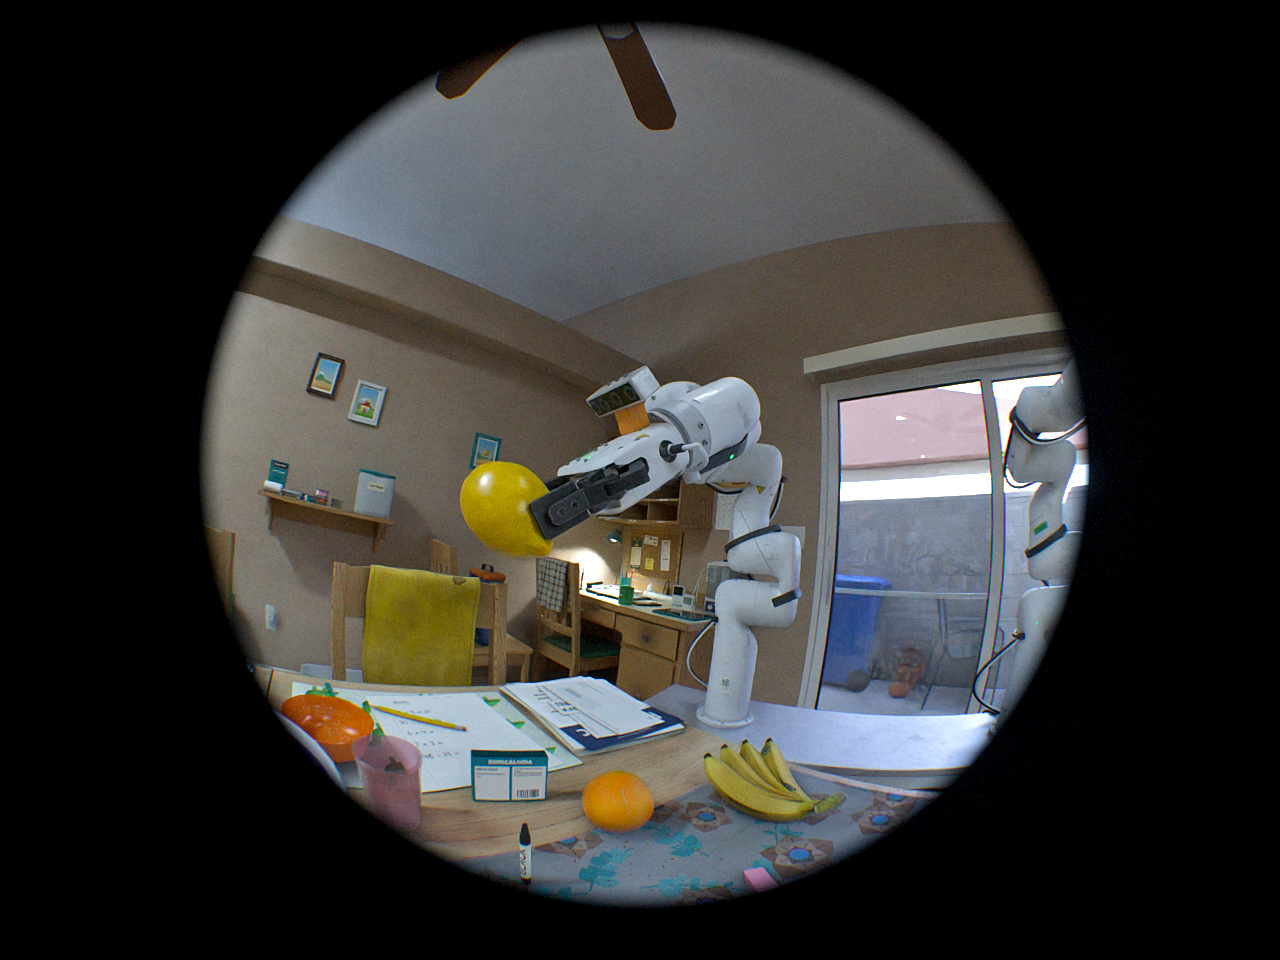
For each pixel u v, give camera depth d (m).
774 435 2.196
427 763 0.360
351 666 1.586
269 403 1.414
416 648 0.660
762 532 0.800
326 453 1.644
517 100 1.434
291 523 1.478
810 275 2.204
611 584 2.849
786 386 2.201
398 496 1.909
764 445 0.818
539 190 2.266
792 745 0.603
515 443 2.426
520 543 0.290
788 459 2.098
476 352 2.273
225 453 1.217
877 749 0.536
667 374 2.992
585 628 2.626
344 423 1.720
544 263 3.309
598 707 0.649
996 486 1.271
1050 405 0.422
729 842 0.291
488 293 2.166
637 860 0.258
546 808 0.336
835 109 1.145
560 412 2.668
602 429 2.903
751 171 1.759
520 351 2.321
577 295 3.872
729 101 1.303
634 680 1.807
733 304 2.642
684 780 0.438
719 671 0.744
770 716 0.756
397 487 1.909
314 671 1.401
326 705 0.345
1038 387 0.447
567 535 2.634
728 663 0.738
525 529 0.290
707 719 0.718
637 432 0.379
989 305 1.350
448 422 2.136
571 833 0.295
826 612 1.749
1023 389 0.472
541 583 2.067
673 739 0.573
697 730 0.615
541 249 3.069
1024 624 0.476
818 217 1.959
